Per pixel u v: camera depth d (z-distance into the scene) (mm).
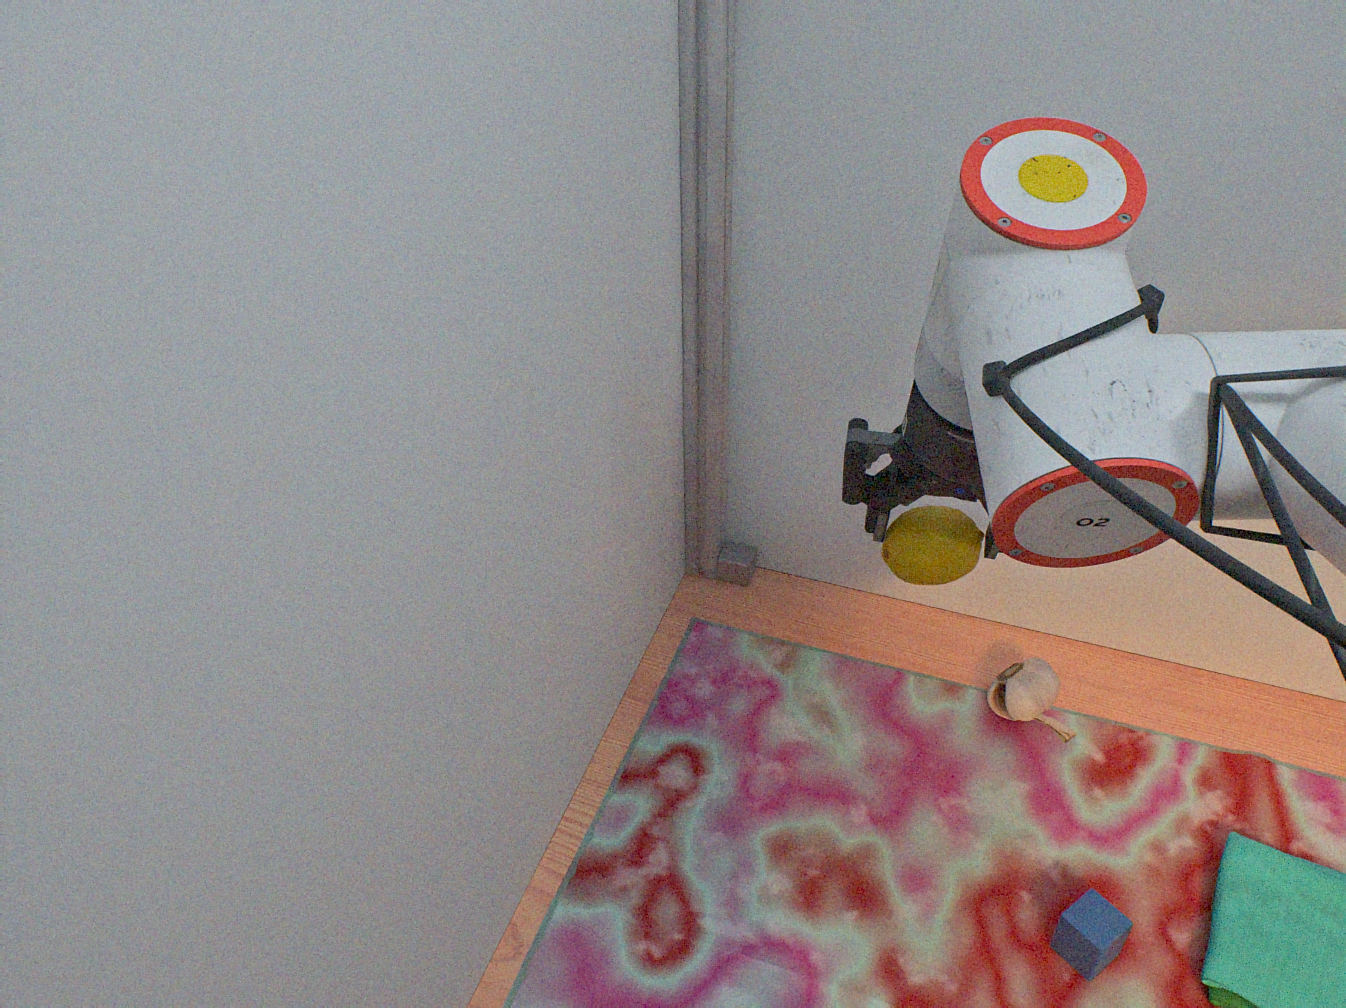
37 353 317
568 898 807
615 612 877
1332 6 635
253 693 448
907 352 864
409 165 475
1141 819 846
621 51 660
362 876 569
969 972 760
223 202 375
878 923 788
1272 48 658
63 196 314
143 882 409
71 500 340
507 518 646
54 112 306
